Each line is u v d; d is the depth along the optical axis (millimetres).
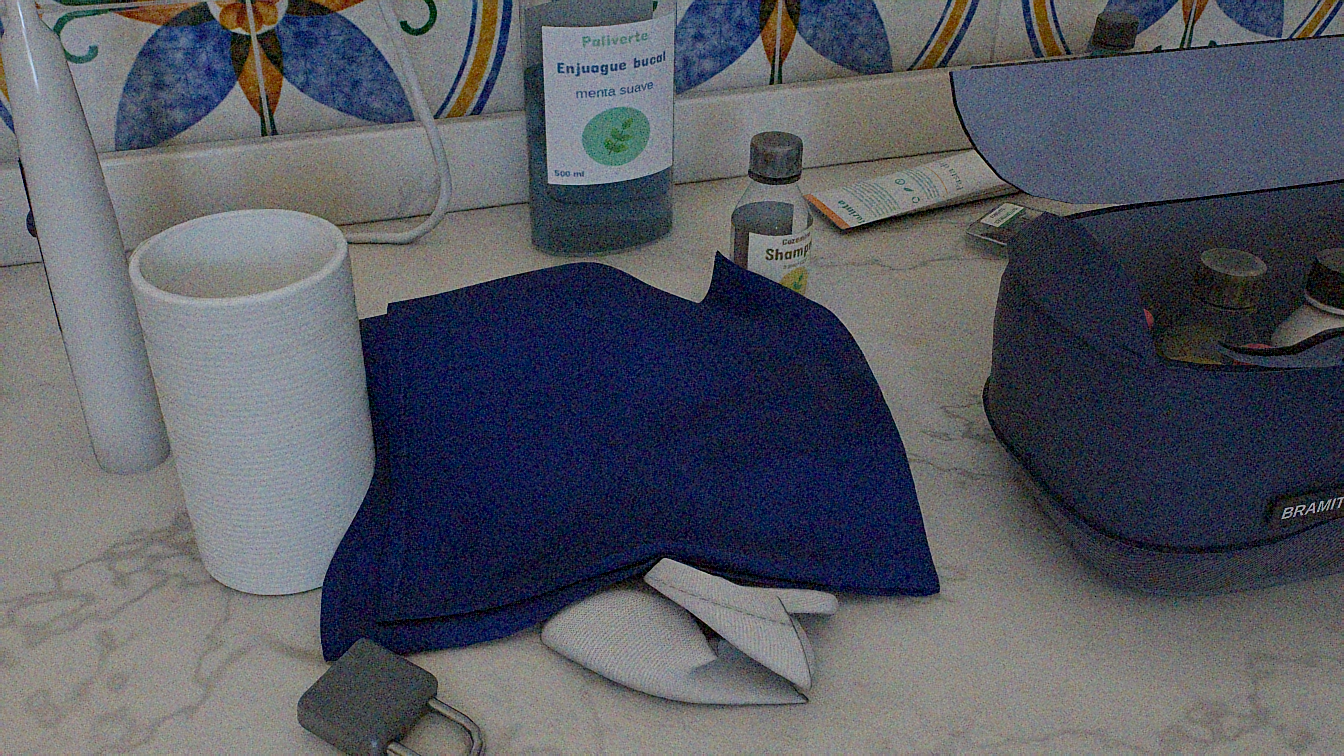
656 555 427
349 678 383
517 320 494
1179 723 394
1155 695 404
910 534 444
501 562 446
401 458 473
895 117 757
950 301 621
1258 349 339
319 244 426
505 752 381
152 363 400
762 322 537
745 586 418
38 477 492
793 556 433
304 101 657
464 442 480
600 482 479
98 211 444
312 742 383
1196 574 421
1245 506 401
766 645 391
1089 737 389
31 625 424
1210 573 421
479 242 669
